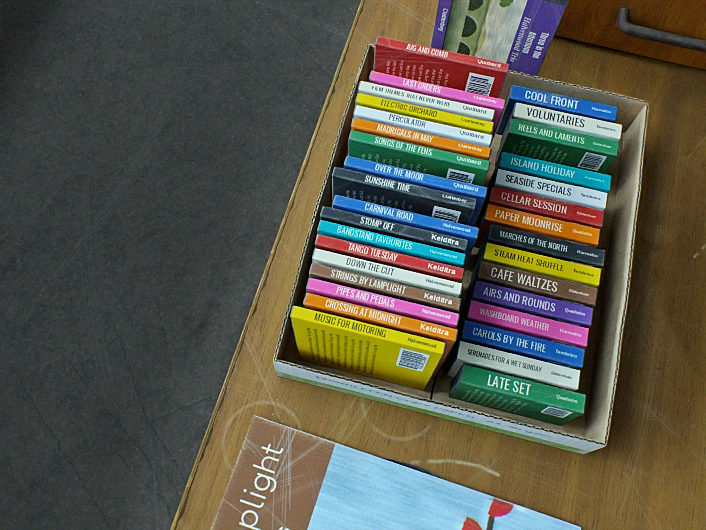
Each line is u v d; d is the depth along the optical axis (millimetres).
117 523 1323
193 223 1545
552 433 620
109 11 1747
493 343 638
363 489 657
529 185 697
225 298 1484
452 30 786
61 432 1381
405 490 657
